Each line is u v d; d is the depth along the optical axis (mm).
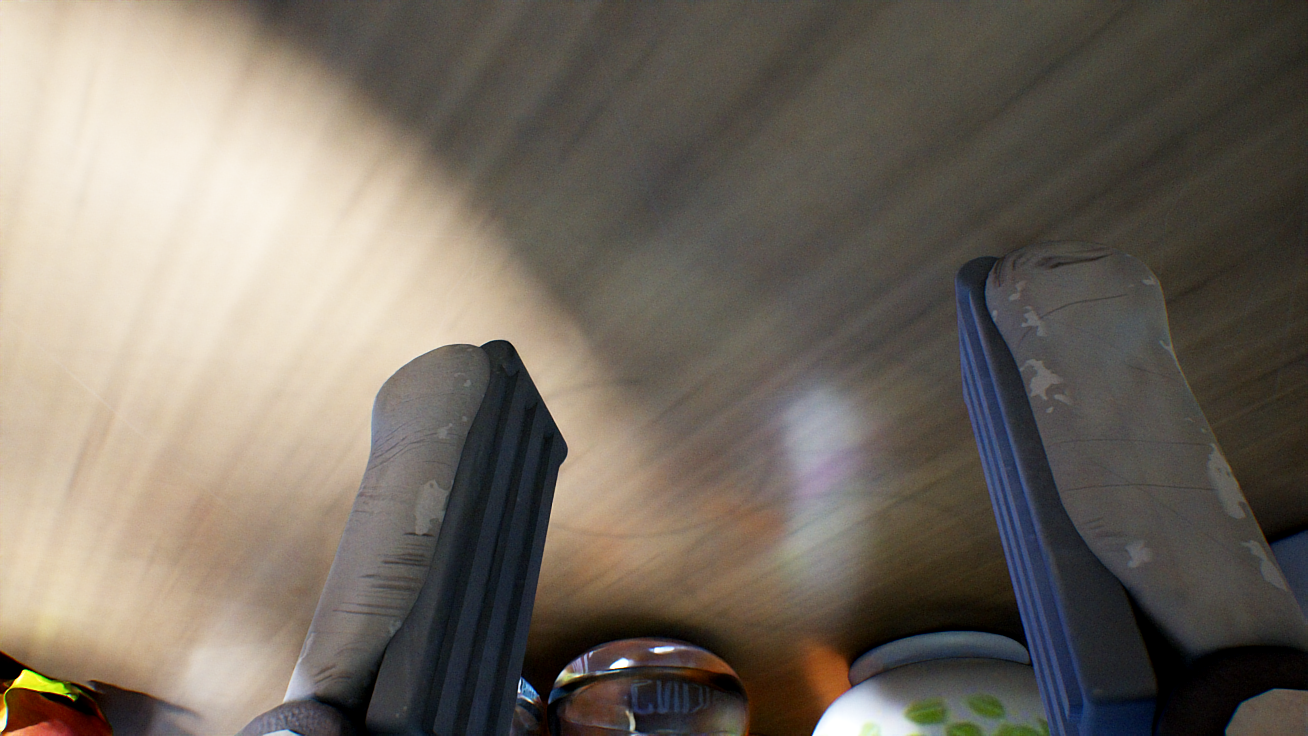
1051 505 56
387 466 77
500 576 74
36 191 133
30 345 159
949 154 126
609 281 146
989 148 125
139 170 129
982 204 133
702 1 109
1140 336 62
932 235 137
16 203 134
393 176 130
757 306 150
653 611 239
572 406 171
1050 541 55
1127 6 109
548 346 158
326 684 64
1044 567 56
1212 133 123
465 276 145
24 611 243
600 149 126
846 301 149
